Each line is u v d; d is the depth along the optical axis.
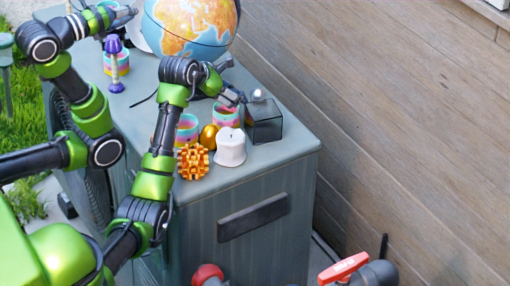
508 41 1.912
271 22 2.789
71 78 1.861
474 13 1.979
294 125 2.247
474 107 2.062
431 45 2.145
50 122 2.730
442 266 2.340
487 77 1.998
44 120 3.288
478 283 2.223
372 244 2.613
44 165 1.906
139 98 2.300
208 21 2.160
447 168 2.212
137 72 2.400
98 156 1.976
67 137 1.938
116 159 2.022
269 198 2.181
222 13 2.189
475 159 2.108
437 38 2.112
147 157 1.941
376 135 2.446
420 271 2.436
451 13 2.051
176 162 2.095
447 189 2.234
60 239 1.446
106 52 2.250
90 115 1.927
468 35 2.016
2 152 3.157
